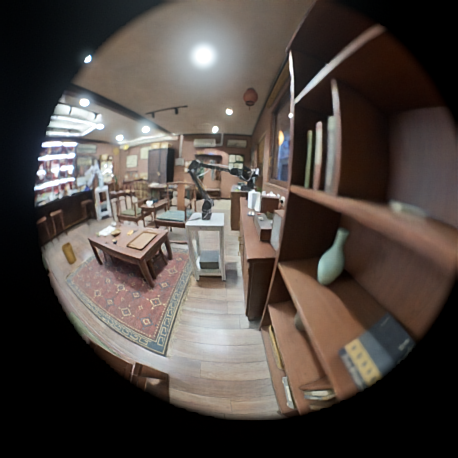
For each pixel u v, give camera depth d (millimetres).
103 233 827
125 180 4285
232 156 4825
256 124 3399
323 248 509
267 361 385
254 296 659
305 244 486
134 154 4109
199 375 215
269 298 547
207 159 4710
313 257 513
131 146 3977
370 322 142
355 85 162
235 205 2370
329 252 342
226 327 675
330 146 251
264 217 920
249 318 731
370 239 313
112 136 2543
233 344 530
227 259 1592
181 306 776
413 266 121
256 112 2685
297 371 164
